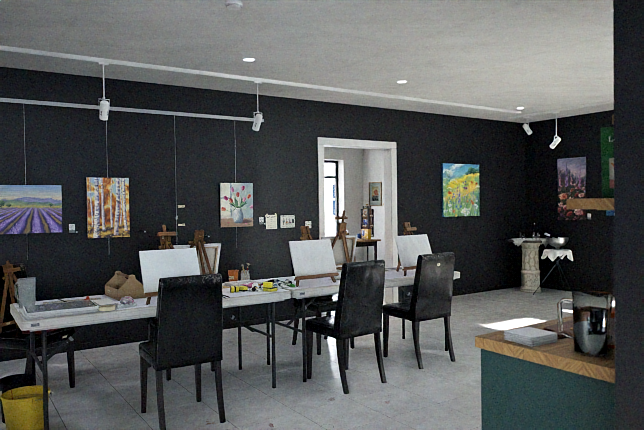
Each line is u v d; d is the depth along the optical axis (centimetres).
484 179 880.1
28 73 527.0
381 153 1243.3
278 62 514.2
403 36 440.0
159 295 339.9
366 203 1292.1
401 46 467.8
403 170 786.6
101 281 564.5
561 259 882.4
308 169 699.6
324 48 470.5
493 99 714.5
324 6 370.9
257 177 660.5
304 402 397.6
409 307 493.9
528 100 725.1
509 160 913.2
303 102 694.9
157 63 511.5
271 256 671.6
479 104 749.4
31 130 528.8
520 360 184.7
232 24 404.9
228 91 639.3
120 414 379.7
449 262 487.8
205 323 356.9
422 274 471.8
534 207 921.1
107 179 563.6
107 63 493.4
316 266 462.4
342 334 417.0
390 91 654.2
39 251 533.3
